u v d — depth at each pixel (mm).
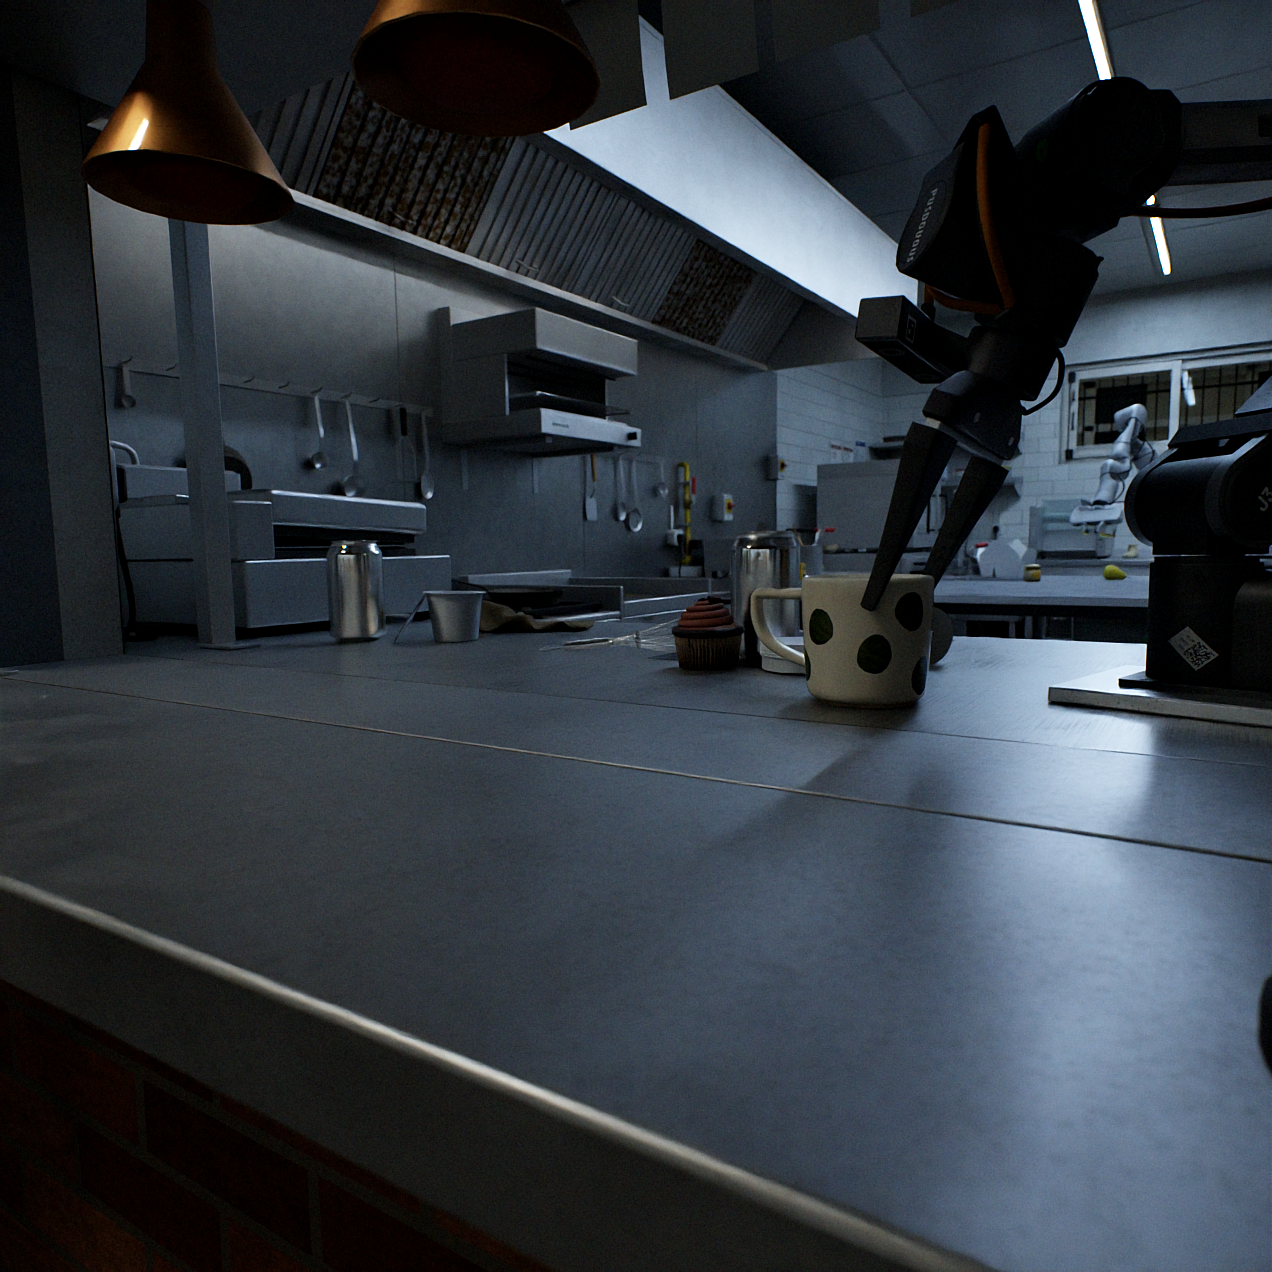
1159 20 2974
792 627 851
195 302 1017
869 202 4482
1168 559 600
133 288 2280
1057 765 450
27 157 910
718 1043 205
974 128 541
